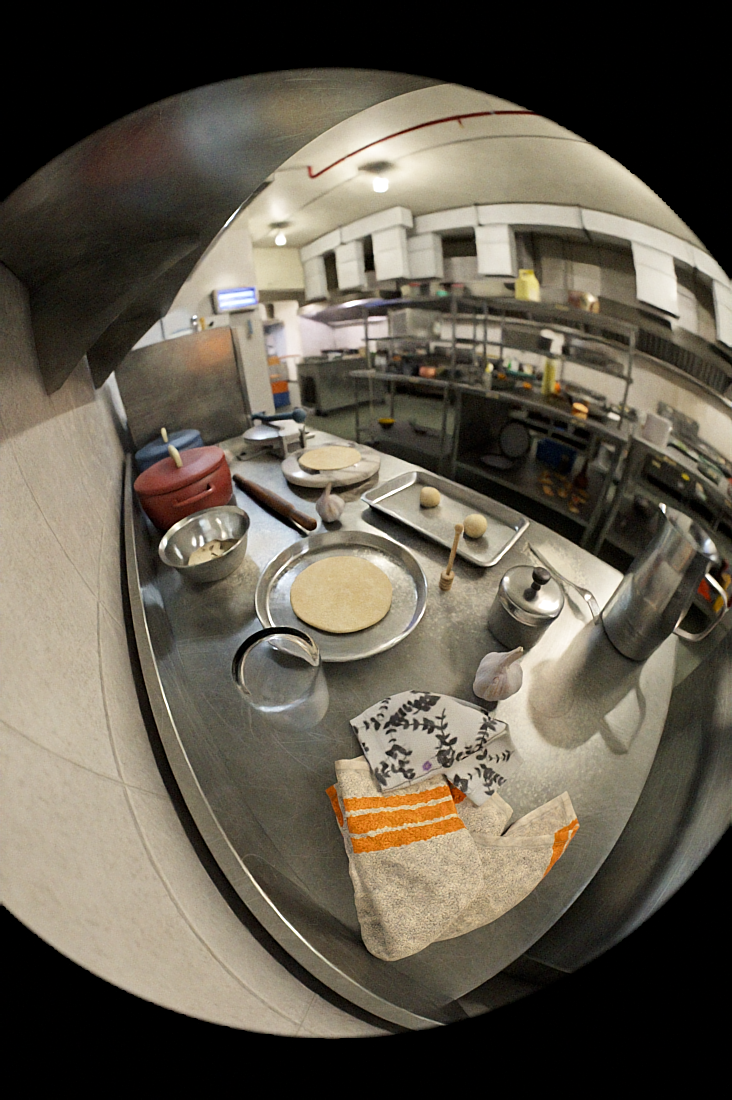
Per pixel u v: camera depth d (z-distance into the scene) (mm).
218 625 390
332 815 202
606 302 1551
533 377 1941
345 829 178
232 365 995
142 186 67
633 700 210
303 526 523
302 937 67
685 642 846
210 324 941
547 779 186
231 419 1119
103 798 88
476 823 165
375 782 212
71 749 92
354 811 181
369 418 4192
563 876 92
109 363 572
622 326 777
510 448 2181
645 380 2043
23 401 153
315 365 3871
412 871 128
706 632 139
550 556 429
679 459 803
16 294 88
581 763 184
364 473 633
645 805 123
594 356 1067
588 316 936
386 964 62
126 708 188
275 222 2464
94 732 124
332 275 4461
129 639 285
